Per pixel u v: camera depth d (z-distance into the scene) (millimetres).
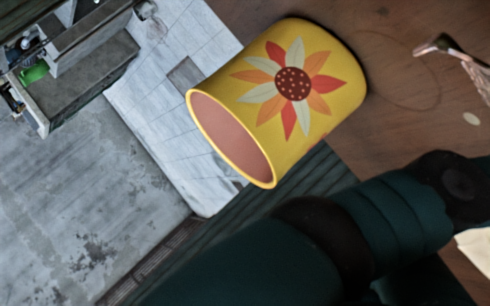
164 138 4768
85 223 5389
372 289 157
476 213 123
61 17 2815
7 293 5128
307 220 117
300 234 114
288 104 369
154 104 4378
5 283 5151
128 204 5490
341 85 381
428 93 355
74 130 5658
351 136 460
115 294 4994
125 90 4907
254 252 109
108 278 5261
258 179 406
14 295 5129
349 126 453
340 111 386
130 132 5717
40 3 1985
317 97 374
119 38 3785
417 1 316
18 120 5626
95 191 5492
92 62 3708
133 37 3791
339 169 1382
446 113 353
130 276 5128
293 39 394
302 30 397
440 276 123
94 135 5665
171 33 3155
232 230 1546
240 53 411
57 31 2873
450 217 122
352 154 477
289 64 381
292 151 371
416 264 127
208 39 2784
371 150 448
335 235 115
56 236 5323
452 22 306
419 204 122
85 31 2971
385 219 120
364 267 113
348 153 481
